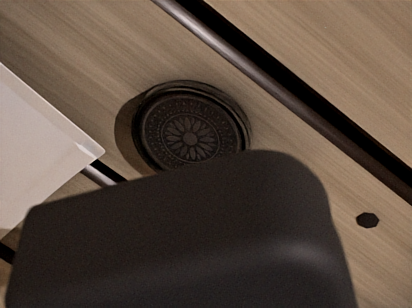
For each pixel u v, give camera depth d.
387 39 0.176
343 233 0.229
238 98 0.202
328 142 0.204
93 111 0.222
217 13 0.185
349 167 0.209
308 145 0.207
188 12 0.190
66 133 0.215
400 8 0.169
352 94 0.190
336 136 0.204
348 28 0.177
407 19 0.171
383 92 0.187
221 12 0.183
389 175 0.210
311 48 0.184
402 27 0.173
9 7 0.202
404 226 0.219
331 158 0.208
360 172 0.209
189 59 0.197
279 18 0.180
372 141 0.202
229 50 0.194
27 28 0.206
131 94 0.212
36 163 0.227
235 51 0.195
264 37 0.185
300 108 0.201
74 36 0.203
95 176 0.244
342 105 0.193
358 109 0.193
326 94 0.192
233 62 0.195
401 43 0.176
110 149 0.231
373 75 0.184
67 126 0.212
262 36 0.185
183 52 0.196
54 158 0.223
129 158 0.232
